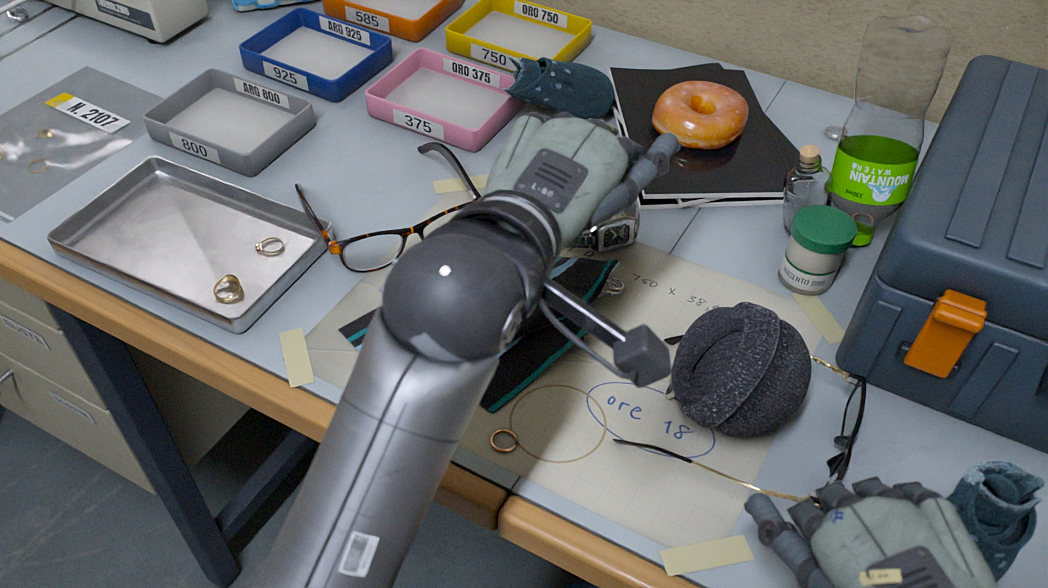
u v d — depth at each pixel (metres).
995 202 0.616
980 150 0.650
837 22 0.933
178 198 0.843
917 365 0.635
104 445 1.244
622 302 0.759
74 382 1.109
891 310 0.632
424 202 0.846
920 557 0.457
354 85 0.963
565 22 1.036
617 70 0.959
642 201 0.840
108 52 1.022
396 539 0.451
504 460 0.651
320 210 0.838
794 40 0.970
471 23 1.049
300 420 0.687
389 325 0.458
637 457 0.653
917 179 0.641
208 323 0.741
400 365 0.445
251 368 0.709
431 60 0.980
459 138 0.890
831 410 0.683
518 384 0.697
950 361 0.618
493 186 0.545
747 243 0.809
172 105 0.920
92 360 1.013
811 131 0.925
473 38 0.990
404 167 0.882
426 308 0.437
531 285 0.480
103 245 0.798
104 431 1.194
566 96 0.886
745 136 0.891
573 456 0.654
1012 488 0.520
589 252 0.800
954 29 0.879
